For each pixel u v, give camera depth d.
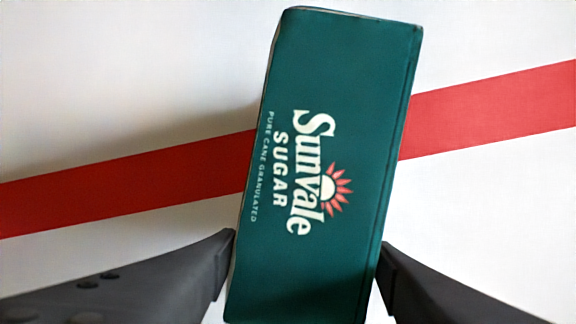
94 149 0.330
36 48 0.332
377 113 0.128
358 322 0.133
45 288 0.089
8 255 0.344
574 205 0.288
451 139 0.295
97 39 0.325
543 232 0.291
